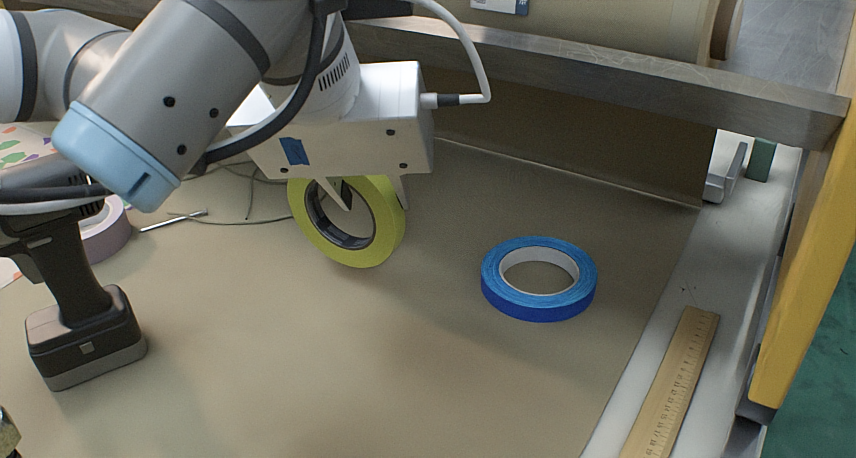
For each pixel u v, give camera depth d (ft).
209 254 2.333
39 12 1.073
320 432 1.668
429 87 2.813
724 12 1.454
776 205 2.532
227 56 0.936
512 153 2.816
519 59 1.525
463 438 1.645
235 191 2.701
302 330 1.992
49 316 1.775
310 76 1.052
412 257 2.290
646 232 2.381
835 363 5.445
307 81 1.054
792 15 1.717
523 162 2.841
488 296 2.072
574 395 1.752
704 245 2.319
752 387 1.386
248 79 0.989
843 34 1.642
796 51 1.667
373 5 1.349
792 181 2.689
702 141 2.273
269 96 1.230
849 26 1.646
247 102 1.392
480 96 1.373
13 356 1.900
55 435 1.648
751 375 1.486
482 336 1.954
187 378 1.828
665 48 1.446
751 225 2.418
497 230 2.414
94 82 0.898
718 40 1.481
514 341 1.933
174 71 0.897
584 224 2.433
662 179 2.444
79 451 1.606
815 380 5.296
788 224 2.023
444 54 1.743
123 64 0.891
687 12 1.384
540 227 2.424
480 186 2.679
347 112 1.344
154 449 1.618
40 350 1.687
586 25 1.519
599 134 2.490
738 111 1.359
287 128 1.378
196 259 2.309
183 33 0.903
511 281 2.166
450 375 1.827
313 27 1.027
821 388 5.217
